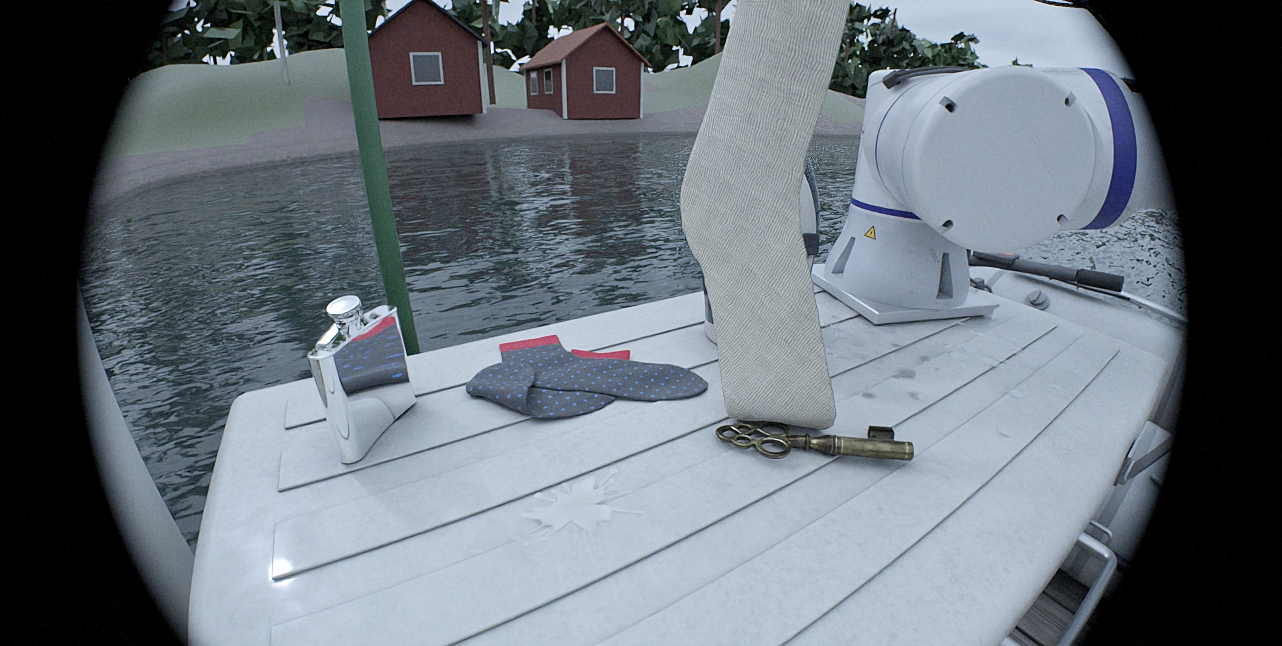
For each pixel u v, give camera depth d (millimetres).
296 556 272
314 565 268
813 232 419
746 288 370
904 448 349
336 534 290
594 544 293
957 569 271
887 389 456
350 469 347
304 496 322
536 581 267
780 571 274
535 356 506
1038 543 282
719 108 345
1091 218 382
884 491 332
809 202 420
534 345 530
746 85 325
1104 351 523
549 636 240
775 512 320
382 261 1538
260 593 248
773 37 303
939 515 308
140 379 2277
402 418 413
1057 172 355
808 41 295
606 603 259
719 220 368
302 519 299
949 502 318
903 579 267
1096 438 377
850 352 525
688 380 469
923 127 378
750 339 379
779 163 330
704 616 248
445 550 288
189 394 2179
